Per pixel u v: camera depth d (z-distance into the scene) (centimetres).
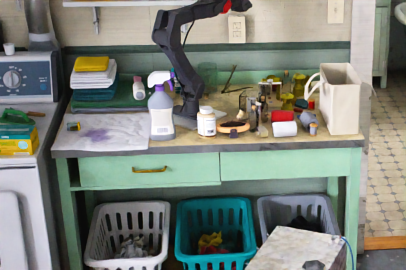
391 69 666.3
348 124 319.8
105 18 350.3
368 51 370.0
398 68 666.7
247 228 365.4
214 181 321.6
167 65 362.7
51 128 323.6
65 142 309.0
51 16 347.0
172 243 401.6
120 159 312.4
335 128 319.8
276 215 388.5
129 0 333.9
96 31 351.1
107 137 313.6
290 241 262.7
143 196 388.7
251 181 392.7
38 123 321.3
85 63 336.2
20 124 312.7
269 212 401.2
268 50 365.8
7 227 300.9
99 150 304.6
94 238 351.7
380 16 603.0
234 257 339.4
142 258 335.7
